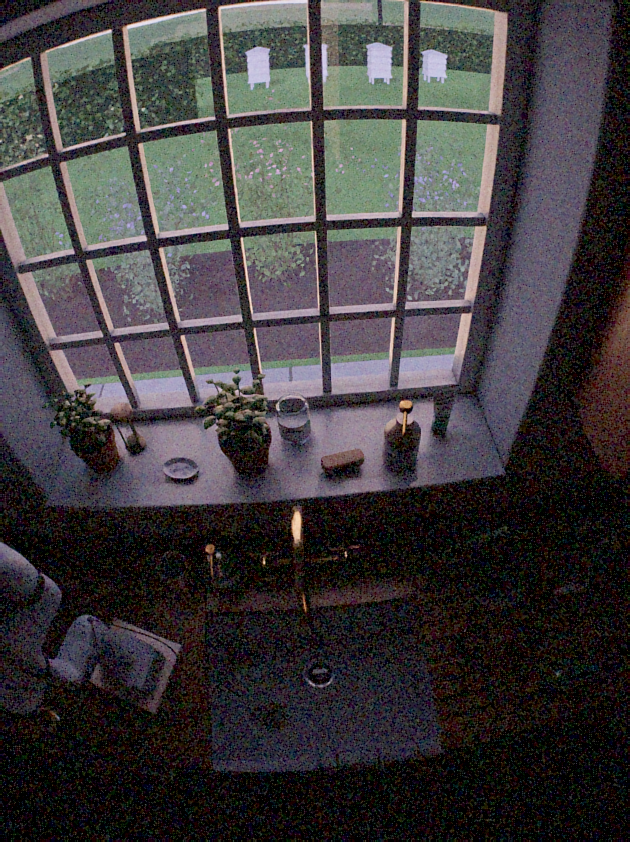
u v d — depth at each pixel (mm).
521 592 1071
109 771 1260
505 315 992
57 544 1111
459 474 1048
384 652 1217
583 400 828
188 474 1053
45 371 1031
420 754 817
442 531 1125
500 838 1054
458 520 1166
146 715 846
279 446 1116
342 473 1060
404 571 1140
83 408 953
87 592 1070
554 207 715
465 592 1087
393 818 1188
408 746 839
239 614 1078
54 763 1223
